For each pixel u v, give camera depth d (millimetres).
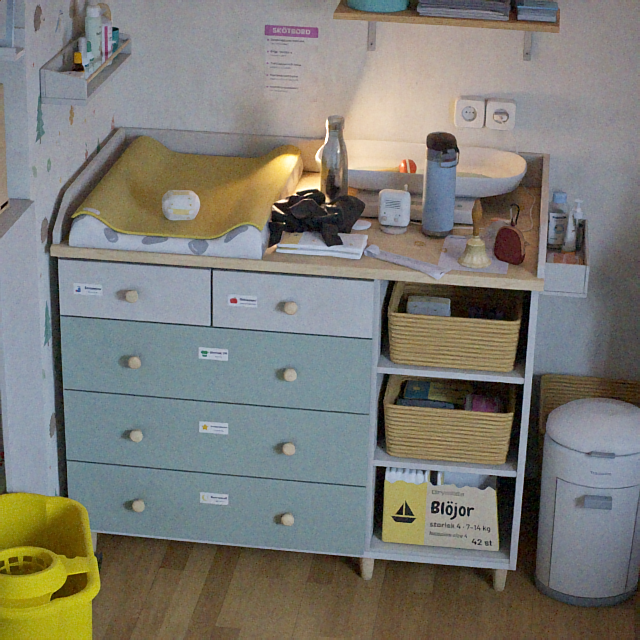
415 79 4560
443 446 4238
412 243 4184
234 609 4284
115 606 4277
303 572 4460
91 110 4460
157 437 4285
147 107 4688
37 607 3478
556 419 4226
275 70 4599
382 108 4604
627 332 4768
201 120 4683
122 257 4087
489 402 4314
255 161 4612
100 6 4241
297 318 4107
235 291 4100
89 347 4210
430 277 4006
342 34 4537
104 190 4232
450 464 4242
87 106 4415
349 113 4622
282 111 4644
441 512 4325
